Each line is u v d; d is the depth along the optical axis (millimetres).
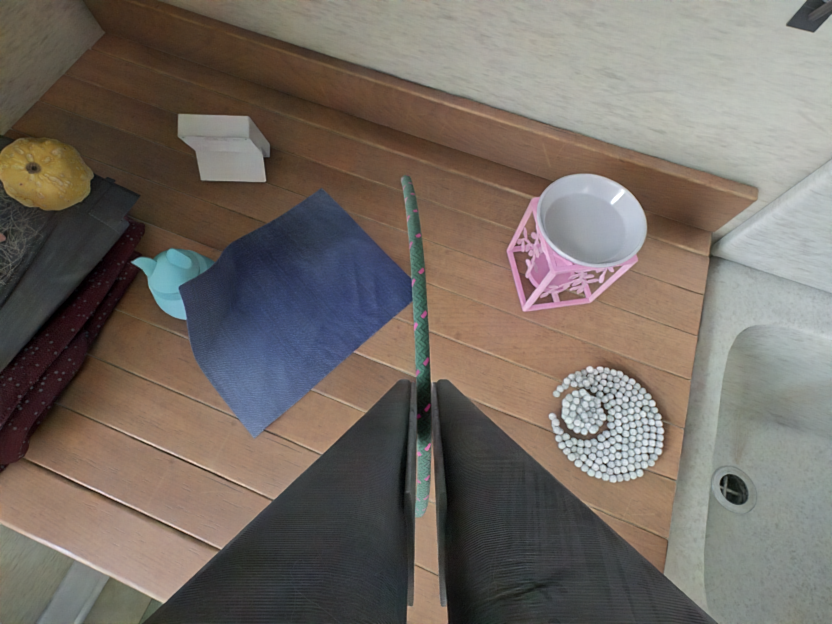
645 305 501
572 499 61
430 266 514
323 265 509
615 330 489
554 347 480
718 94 415
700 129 451
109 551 397
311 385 456
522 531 54
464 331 484
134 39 632
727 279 556
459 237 530
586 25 405
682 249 531
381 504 62
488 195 554
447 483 71
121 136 575
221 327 470
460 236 530
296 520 57
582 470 428
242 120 488
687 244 533
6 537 835
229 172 541
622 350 480
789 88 389
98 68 618
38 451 428
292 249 516
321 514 58
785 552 691
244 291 492
